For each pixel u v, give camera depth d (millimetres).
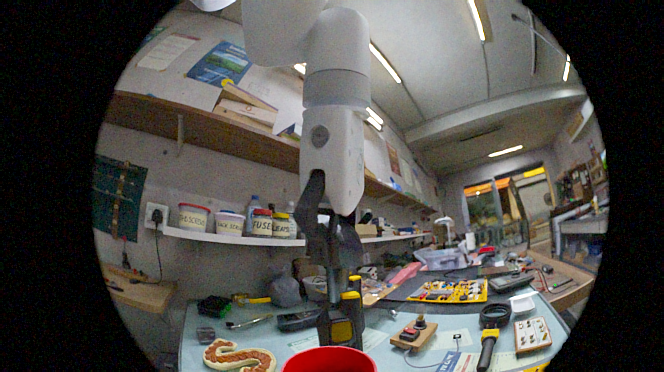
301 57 133
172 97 295
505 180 5977
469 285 444
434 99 1875
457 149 3210
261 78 709
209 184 466
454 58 1127
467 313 283
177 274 282
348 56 111
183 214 252
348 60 112
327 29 98
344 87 120
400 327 318
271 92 761
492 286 325
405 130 2674
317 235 127
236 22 484
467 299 341
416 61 1307
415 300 456
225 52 489
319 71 118
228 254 473
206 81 432
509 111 1419
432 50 1109
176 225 329
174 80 276
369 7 712
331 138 123
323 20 94
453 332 225
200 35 297
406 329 240
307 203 115
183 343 90
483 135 2529
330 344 171
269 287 478
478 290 353
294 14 57
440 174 4753
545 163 2188
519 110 1300
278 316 332
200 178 437
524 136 2141
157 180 278
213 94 477
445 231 3124
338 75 116
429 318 330
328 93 121
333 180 131
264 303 475
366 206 1247
